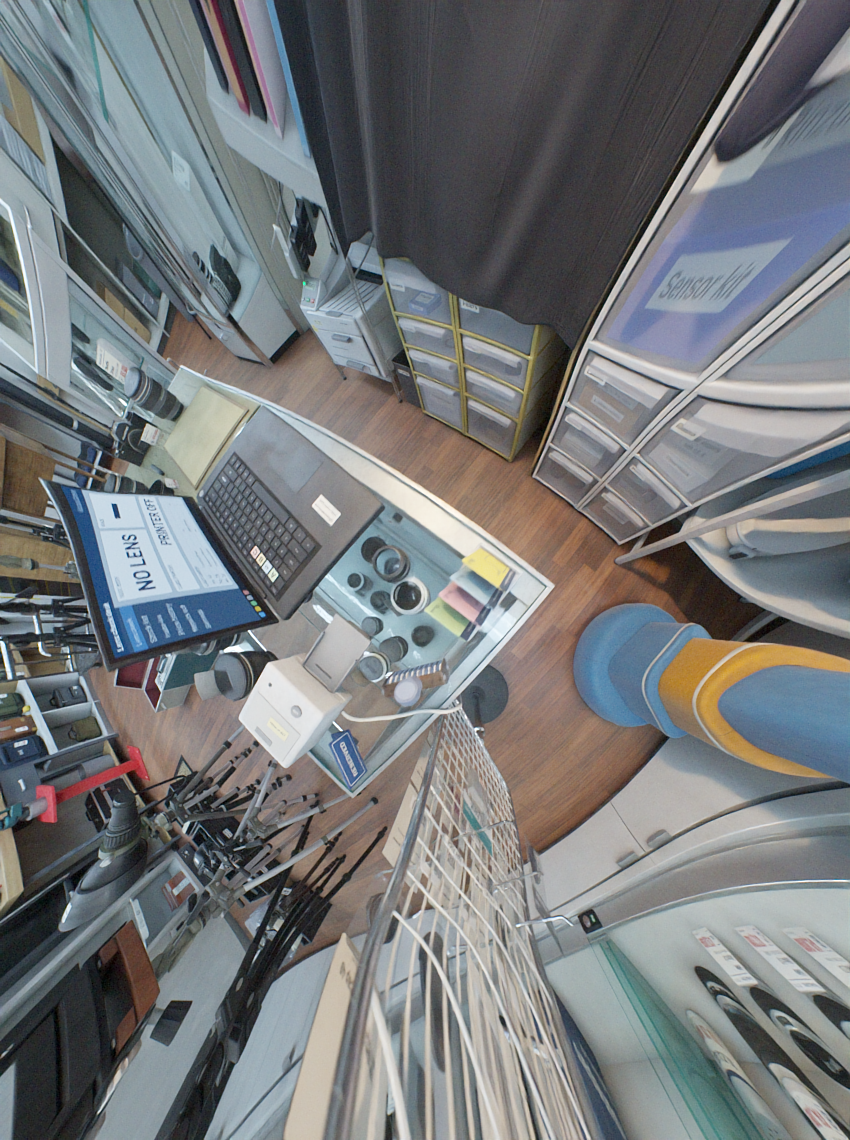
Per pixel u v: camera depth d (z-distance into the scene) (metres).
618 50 0.263
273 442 0.376
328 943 1.576
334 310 0.753
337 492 0.346
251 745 1.606
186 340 1.869
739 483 0.392
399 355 0.962
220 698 1.670
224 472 0.408
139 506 0.314
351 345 0.918
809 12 0.230
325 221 0.719
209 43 0.517
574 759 1.082
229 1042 0.533
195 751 1.804
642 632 0.814
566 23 0.269
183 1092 0.931
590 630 1.007
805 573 0.459
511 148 0.302
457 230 0.360
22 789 1.601
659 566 0.948
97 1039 0.382
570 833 1.048
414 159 0.356
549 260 0.330
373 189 0.382
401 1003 0.881
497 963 0.182
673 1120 0.590
